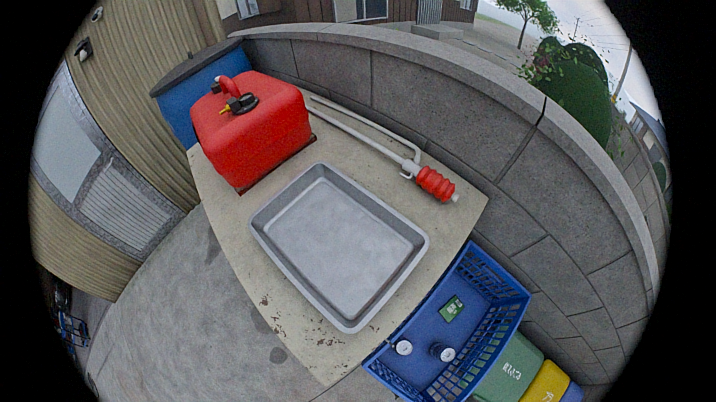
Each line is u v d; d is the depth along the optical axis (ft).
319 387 2.752
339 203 1.396
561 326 1.108
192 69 1.640
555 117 0.619
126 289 3.527
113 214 2.704
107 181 2.270
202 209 5.134
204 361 2.833
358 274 1.134
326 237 1.270
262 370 2.909
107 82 1.196
